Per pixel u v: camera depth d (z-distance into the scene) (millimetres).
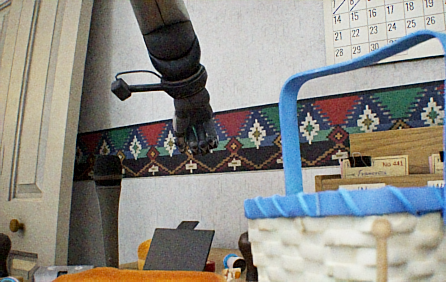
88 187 1319
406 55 805
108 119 1273
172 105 1138
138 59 1210
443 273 330
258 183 995
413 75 809
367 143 836
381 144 821
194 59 675
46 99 1207
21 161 1225
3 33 1437
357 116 871
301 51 940
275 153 972
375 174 740
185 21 648
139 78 1206
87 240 1321
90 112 1319
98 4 1313
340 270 323
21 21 1358
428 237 319
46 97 1208
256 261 421
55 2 1258
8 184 1246
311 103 927
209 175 1070
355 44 865
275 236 391
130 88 674
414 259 319
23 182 1203
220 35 1058
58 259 1079
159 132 1161
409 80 813
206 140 785
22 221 1177
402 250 313
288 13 958
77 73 1157
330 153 902
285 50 962
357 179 703
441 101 780
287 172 489
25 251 1150
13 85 1316
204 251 637
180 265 648
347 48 874
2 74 1372
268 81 984
